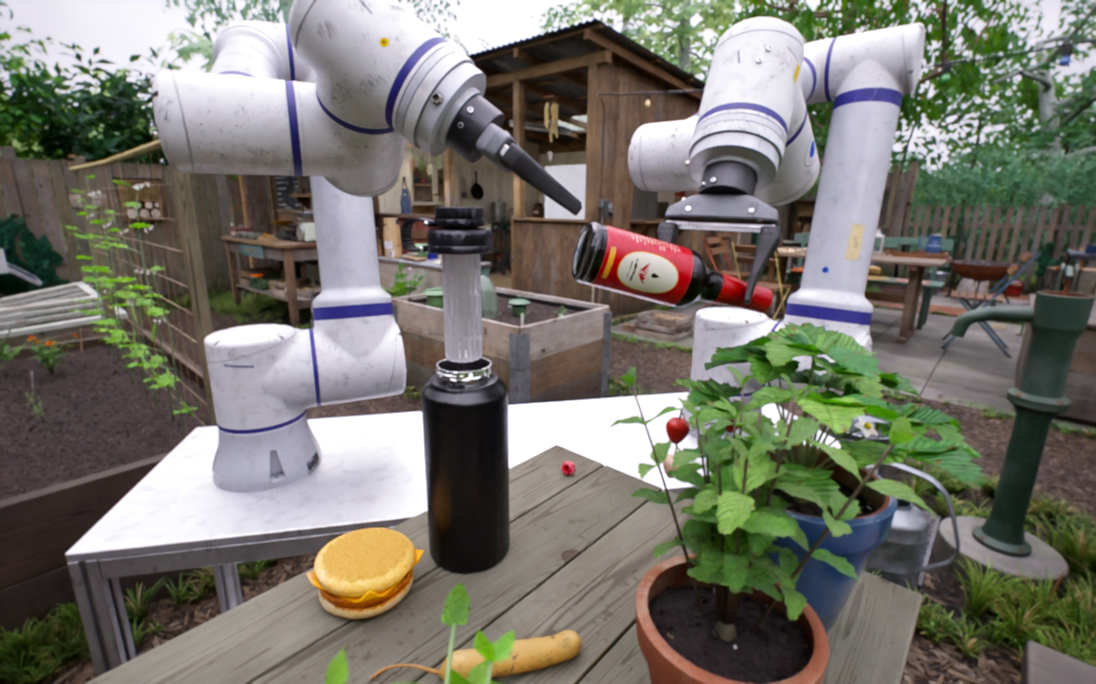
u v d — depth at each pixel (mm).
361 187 627
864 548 441
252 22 944
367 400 3217
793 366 477
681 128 727
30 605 1378
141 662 464
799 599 327
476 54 5160
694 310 5986
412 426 1254
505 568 586
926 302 5058
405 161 7471
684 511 346
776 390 435
